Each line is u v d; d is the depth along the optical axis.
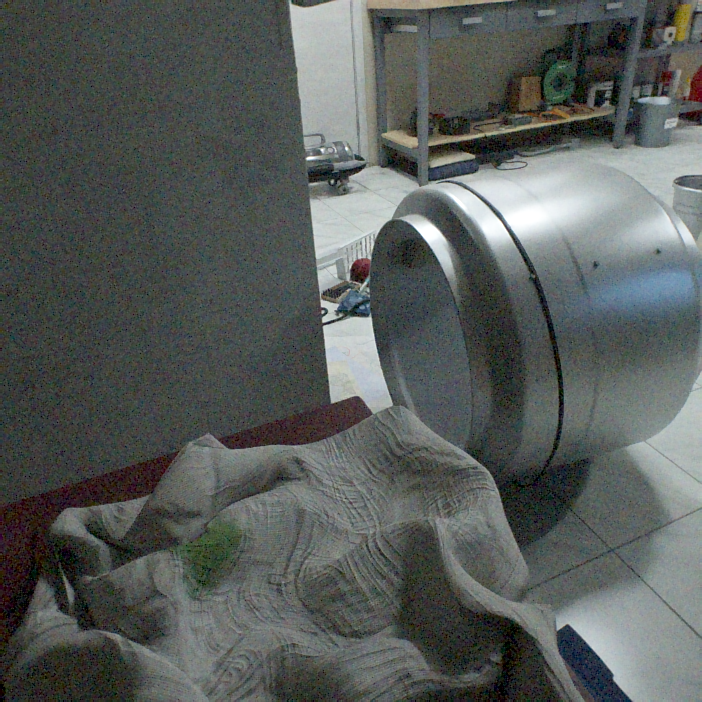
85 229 0.908
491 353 1.009
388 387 1.505
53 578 0.420
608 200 1.089
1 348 0.940
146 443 1.130
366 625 0.369
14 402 0.989
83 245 0.917
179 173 0.925
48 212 0.876
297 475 0.476
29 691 0.326
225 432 1.192
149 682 0.295
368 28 3.333
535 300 0.978
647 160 3.471
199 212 0.966
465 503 0.436
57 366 0.992
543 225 1.035
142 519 0.409
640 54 3.627
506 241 1.006
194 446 0.445
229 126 0.922
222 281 1.038
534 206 1.063
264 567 0.416
